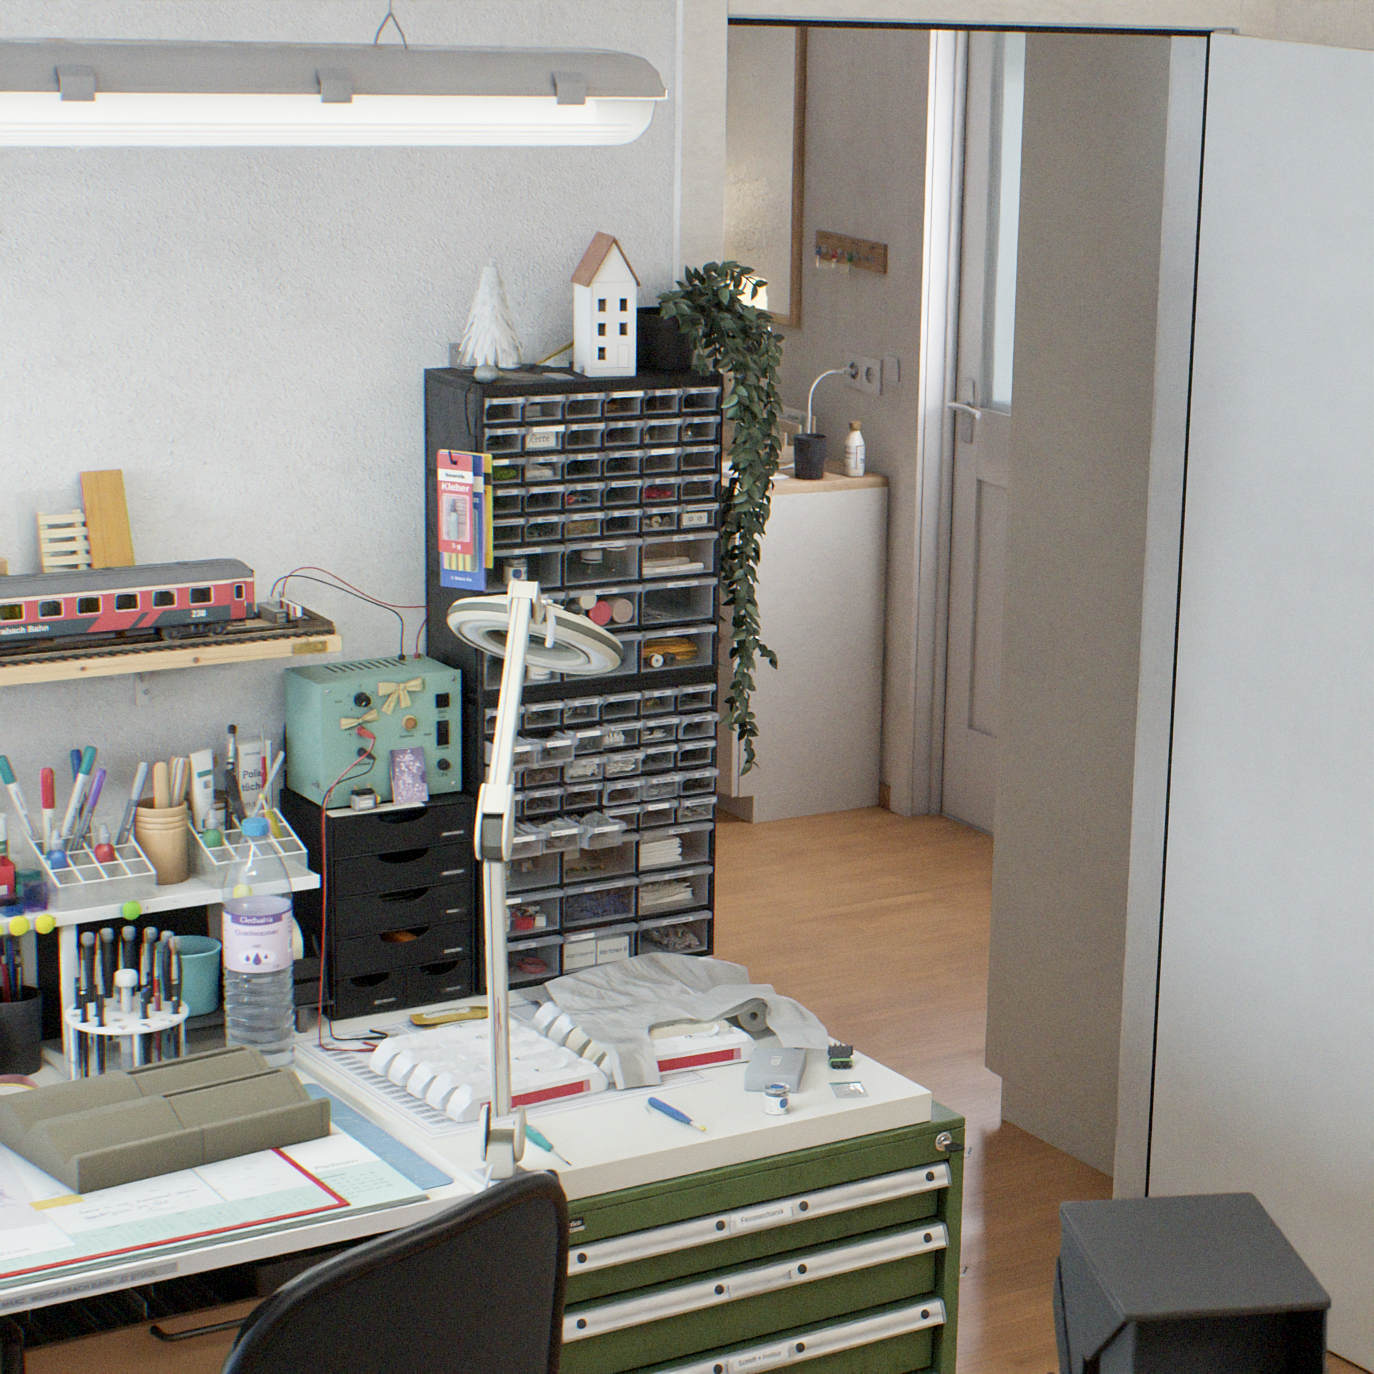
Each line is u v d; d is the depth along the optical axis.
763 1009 4.479
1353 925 5.190
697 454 4.636
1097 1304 2.532
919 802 8.230
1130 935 5.691
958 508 8.046
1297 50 5.023
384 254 4.390
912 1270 4.377
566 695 4.531
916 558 8.055
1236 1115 5.464
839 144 8.105
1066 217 5.789
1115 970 5.953
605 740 4.601
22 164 4.064
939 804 8.256
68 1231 3.726
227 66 3.401
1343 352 5.035
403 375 4.448
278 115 3.451
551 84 3.629
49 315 4.129
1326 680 5.161
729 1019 4.530
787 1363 4.243
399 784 4.423
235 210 4.248
